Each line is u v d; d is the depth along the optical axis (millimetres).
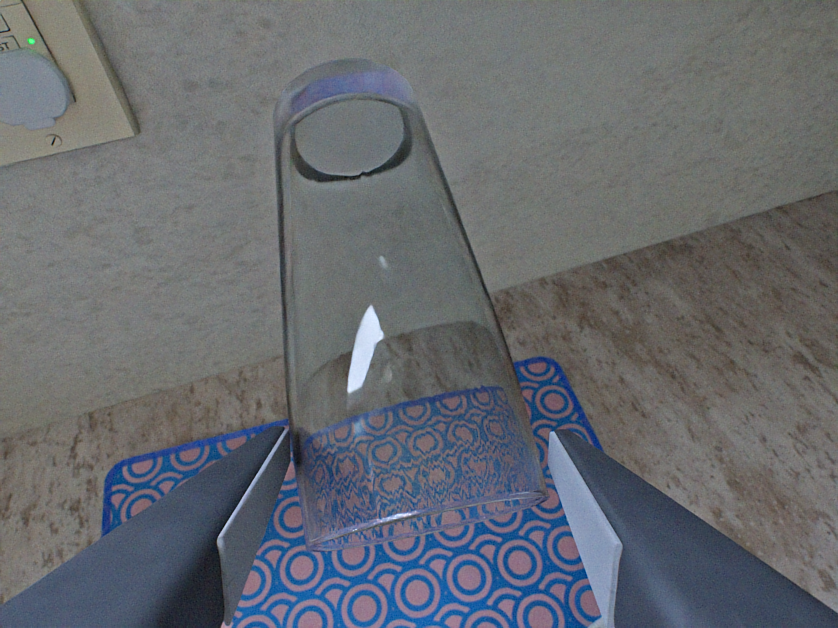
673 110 382
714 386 406
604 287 463
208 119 282
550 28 307
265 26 259
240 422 402
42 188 280
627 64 341
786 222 500
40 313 335
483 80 317
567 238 446
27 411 391
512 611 321
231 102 279
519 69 319
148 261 333
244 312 389
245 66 269
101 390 400
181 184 303
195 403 413
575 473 130
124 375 396
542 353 428
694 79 368
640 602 93
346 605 326
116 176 288
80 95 249
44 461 390
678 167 427
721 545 100
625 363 420
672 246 488
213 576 102
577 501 127
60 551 353
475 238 411
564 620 318
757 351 422
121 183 292
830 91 420
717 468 370
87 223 302
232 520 110
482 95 324
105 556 96
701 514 353
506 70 317
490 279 453
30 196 281
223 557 105
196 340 394
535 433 386
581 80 339
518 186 387
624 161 403
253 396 414
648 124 384
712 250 483
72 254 313
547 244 444
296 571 338
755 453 375
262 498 129
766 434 383
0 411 383
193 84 267
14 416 391
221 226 331
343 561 341
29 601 85
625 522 108
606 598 107
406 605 325
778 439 380
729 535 345
